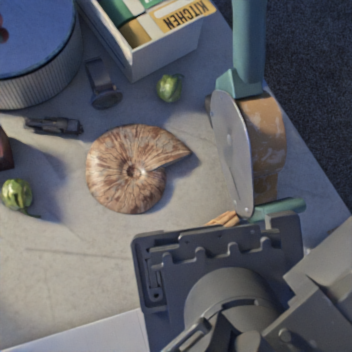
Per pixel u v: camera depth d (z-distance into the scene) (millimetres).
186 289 260
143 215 600
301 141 674
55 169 599
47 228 575
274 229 273
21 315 539
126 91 651
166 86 625
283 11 1674
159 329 286
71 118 625
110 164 594
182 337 129
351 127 1564
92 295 559
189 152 631
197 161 636
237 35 494
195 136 647
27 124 592
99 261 573
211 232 263
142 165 605
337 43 1662
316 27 1669
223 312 203
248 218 565
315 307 144
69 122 597
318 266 173
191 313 232
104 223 588
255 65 512
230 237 264
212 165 638
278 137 521
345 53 1656
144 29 617
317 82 1597
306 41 1642
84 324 548
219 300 217
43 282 554
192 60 685
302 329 144
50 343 522
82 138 619
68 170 602
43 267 560
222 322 143
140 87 657
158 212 605
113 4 619
